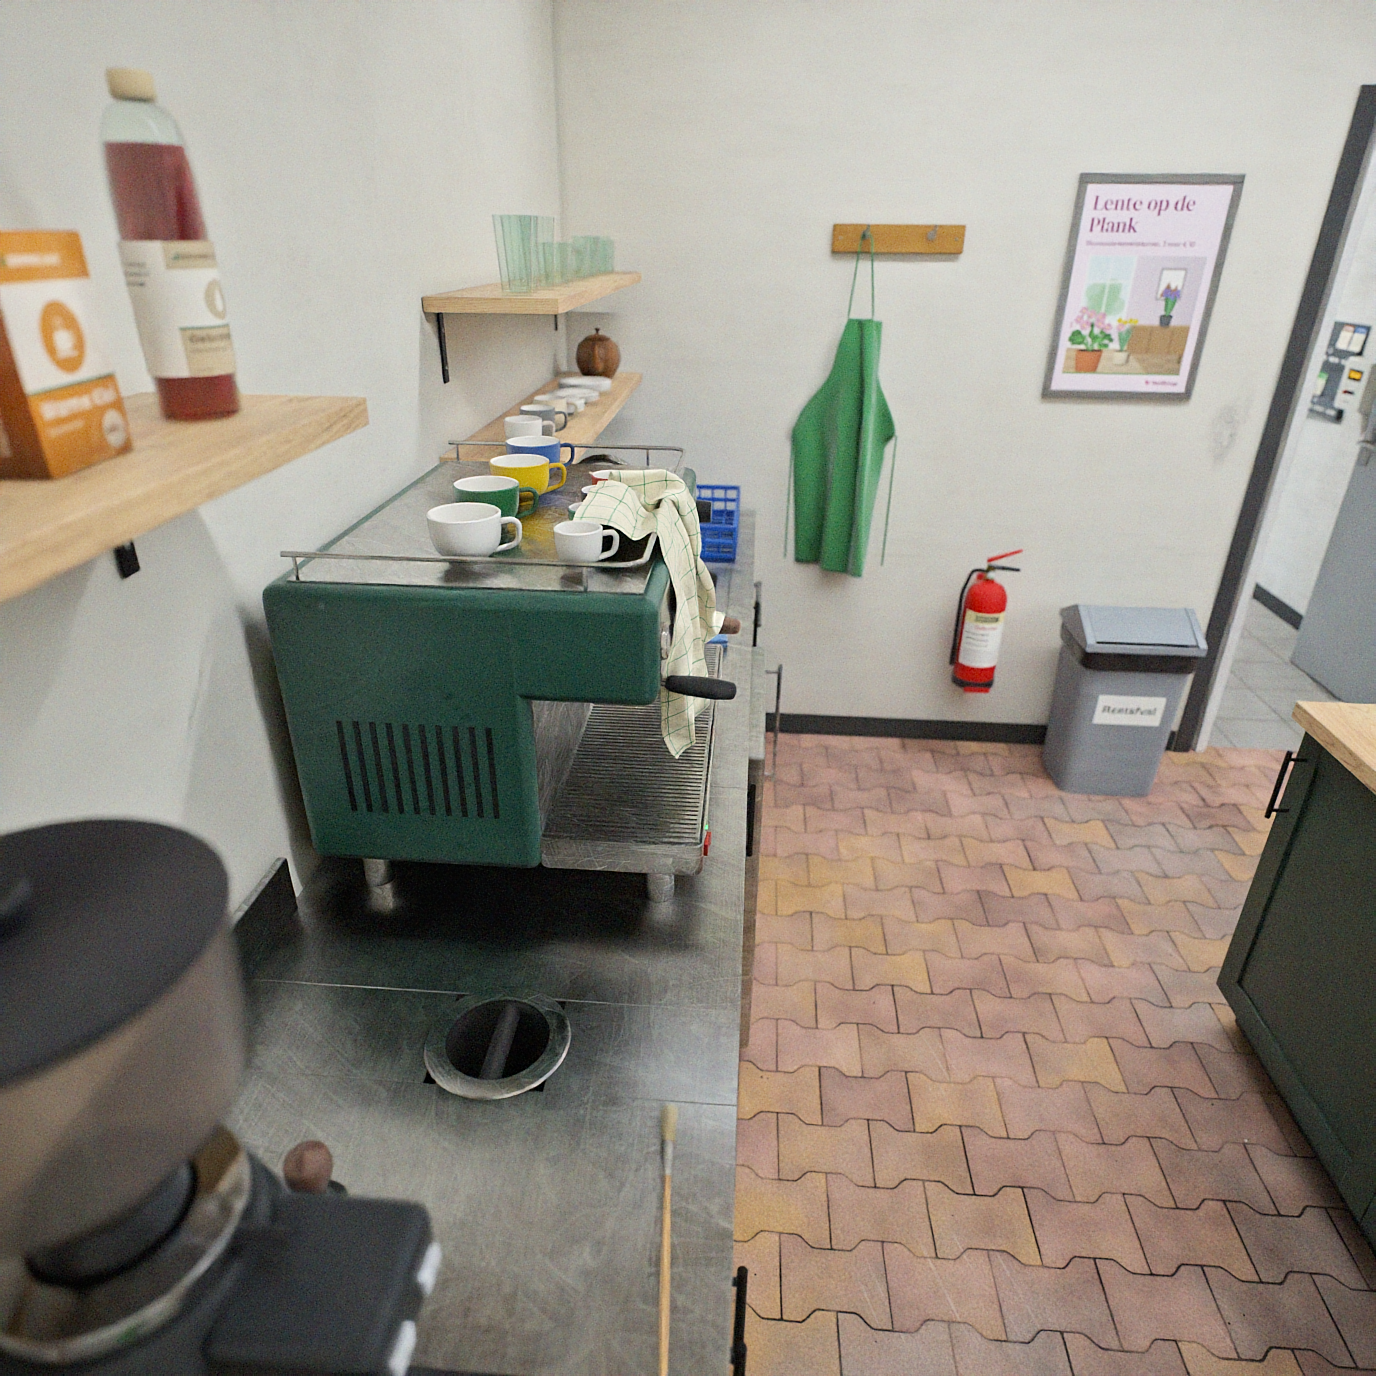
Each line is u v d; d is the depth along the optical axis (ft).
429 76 5.677
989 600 10.395
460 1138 3.249
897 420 10.139
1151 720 10.197
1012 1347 5.390
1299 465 15.376
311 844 4.554
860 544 10.076
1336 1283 5.738
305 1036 3.652
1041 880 9.293
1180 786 10.906
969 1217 6.101
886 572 10.917
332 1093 3.413
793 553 10.904
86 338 2.127
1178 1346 5.403
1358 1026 5.793
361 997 3.840
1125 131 8.798
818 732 11.934
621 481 4.538
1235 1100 6.947
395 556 3.660
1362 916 5.800
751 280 9.632
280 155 3.982
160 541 3.287
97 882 1.550
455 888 4.480
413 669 3.797
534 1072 3.494
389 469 5.323
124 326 3.052
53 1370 1.585
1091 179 8.954
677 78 8.895
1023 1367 5.296
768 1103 6.884
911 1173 6.382
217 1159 1.864
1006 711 11.595
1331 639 13.175
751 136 9.059
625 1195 3.062
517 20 7.571
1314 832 6.321
